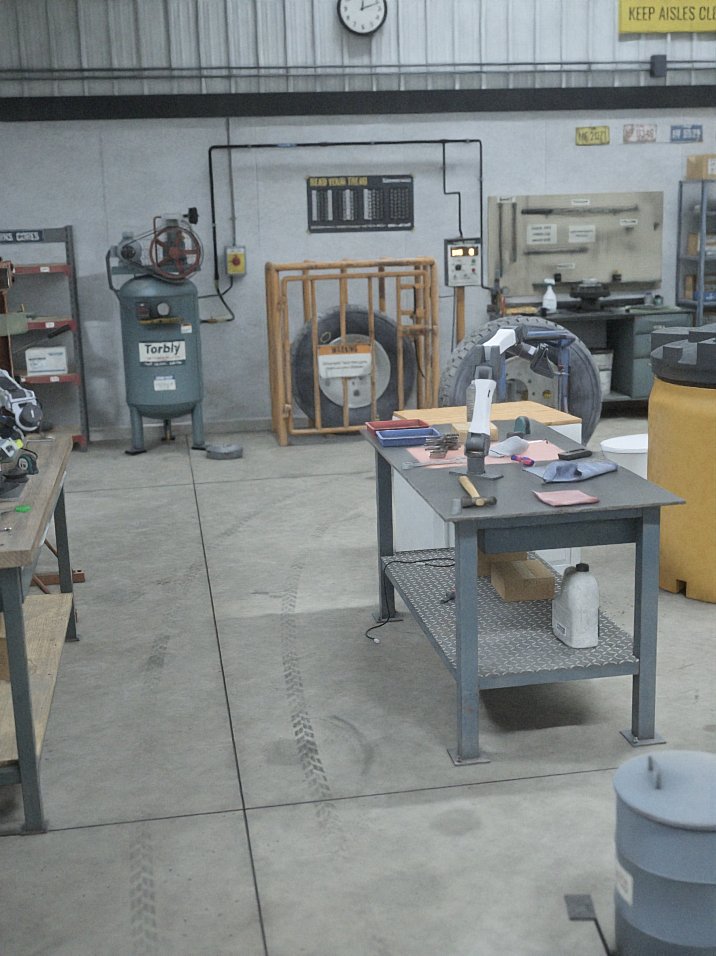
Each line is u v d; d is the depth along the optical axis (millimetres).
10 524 3624
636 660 3969
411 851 3403
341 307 9125
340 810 3648
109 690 4627
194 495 7768
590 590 4047
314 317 9104
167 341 8945
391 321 9441
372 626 5237
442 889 3209
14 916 3150
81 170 9338
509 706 4360
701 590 5415
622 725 4172
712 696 4389
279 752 4051
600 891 3176
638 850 2693
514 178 9918
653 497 3857
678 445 5380
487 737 4113
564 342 7280
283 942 3000
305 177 9632
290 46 9385
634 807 2672
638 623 3959
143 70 9219
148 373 8995
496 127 9801
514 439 4581
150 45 9221
